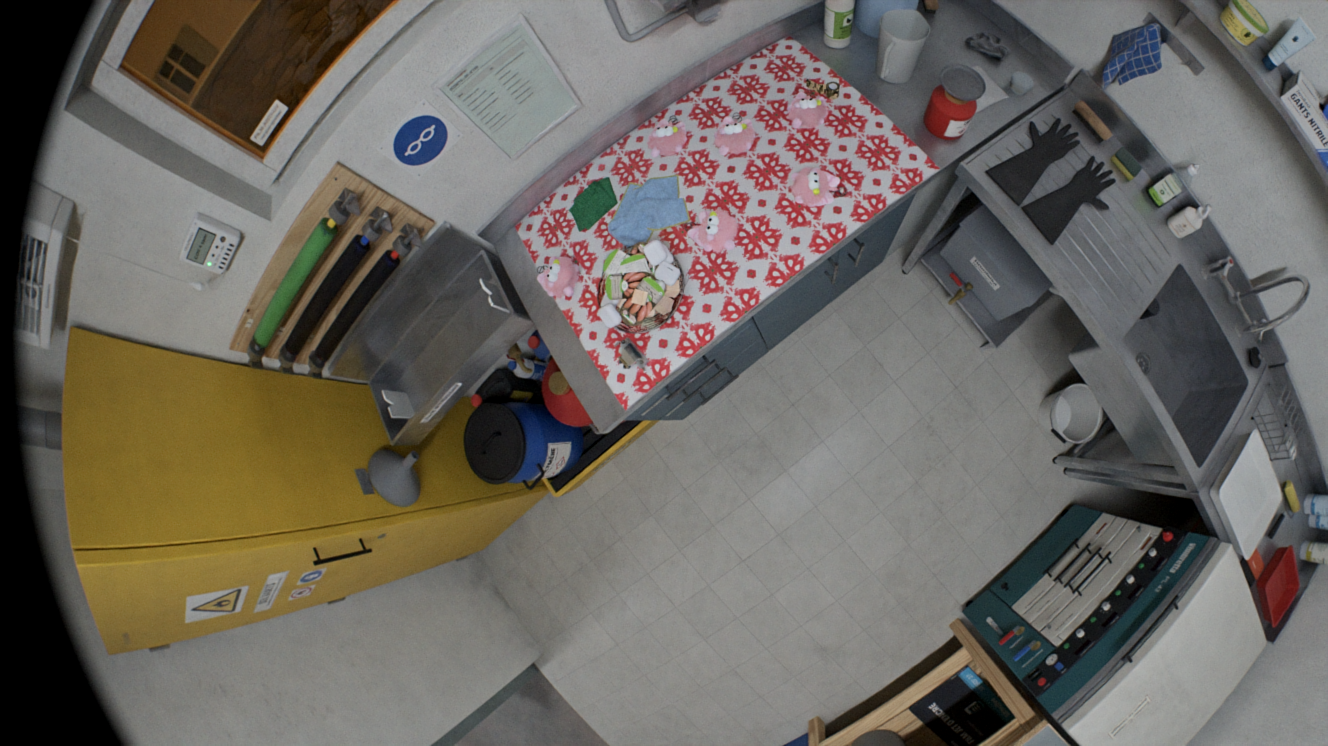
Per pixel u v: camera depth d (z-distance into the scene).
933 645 1.682
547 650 1.674
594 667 1.665
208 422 0.355
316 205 0.521
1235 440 0.936
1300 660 0.574
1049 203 1.042
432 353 1.104
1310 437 0.855
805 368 1.895
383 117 0.545
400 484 0.878
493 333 0.994
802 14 1.101
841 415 1.861
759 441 1.847
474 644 1.331
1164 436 0.960
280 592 0.488
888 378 1.884
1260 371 0.969
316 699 0.497
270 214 0.445
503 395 1.486
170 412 0.247
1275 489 0.859
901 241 1.766
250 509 0.394
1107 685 0.774
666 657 1.682
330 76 0.405
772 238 1.041
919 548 1.763
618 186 1.073
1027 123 1.099
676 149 1.068
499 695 1.320
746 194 1.061
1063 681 0.905
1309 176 0.566
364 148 0.555
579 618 1.710
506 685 1.402
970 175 1.067
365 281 0.725
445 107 0.651
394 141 0.604
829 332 1.919
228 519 0.323
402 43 0.496
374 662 0.821
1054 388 1.866
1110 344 0.987
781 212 1.052
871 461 1.828
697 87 1.124
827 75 1.124
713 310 1.014
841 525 1.786
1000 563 1.740
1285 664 0.622
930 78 1.124
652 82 1.035
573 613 1.714
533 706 1.607
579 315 1.017
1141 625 0.859
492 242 1.044
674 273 0.948
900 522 1.783
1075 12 0.910
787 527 1.787
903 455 1.830
